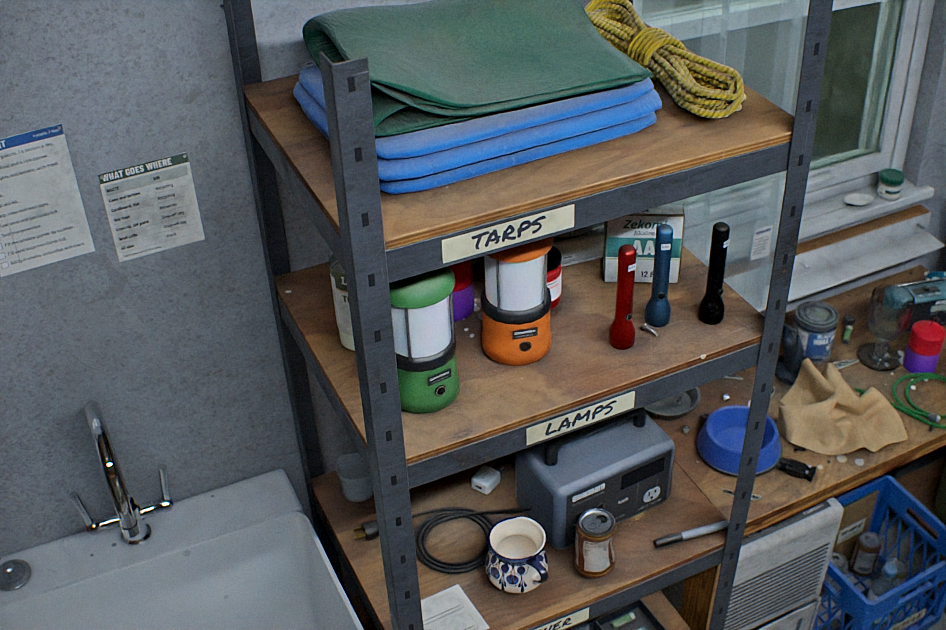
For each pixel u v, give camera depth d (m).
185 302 1.671
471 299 1.546
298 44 1.517
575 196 1.217
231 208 1.616
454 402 1.411
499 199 1.197
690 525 1.801
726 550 1.777
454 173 1.218
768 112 1.352
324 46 1.340
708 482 1.933
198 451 1.844
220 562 1.838
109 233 1.550
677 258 1.577
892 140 2.254
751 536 2.159
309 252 1.721
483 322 1.462
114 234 1.552
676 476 1.893
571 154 1.274
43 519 1.779
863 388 2.119
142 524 1.788
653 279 1.490
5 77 1.358
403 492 1.357
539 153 1.256
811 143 1.329
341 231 1.140
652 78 1.424
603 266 1.604
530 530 1.694
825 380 2.024
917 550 2.804
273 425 1.885
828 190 2.244
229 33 1.400
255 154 1.525
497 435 1.379
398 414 1.279
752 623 2.309
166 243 1.598
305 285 1.629
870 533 2.702
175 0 1.404
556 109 1.252
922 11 2.076
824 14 1.221
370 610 1.715
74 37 1.371
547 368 1.459
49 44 1.361
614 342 1.482
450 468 1.375
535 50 1.330
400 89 1.167
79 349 1.633
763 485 1.921
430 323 1.318
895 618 2.455
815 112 1.302
